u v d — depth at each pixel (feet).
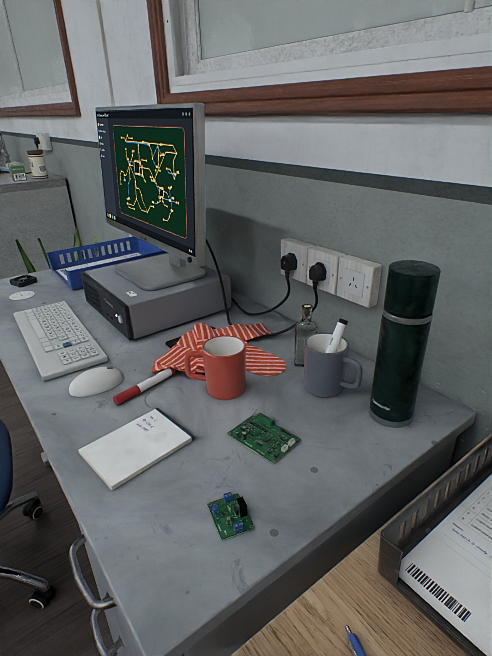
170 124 2.795
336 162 2.767
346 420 2.392
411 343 2.090
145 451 2.176
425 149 2.276
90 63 5.348
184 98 3.832
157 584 1.591
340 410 2.472
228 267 4.173
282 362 2.935
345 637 1.418
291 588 1.859
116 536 1.775
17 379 2.843
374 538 1.738
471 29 2.092
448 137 2.164
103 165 3.874
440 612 1.466
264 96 3.032
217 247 4.226
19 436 5.967
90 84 5.538
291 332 3.341
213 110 3.534
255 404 2.541
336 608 1.500
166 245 3.246
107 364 2.984
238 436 2.274
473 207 2.166
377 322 2.883
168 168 2.948
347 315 3.086
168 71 4.017
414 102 2.188
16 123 9.327
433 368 2.635
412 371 2.169
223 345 2.677
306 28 2.888
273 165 3.245
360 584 1.573
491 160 2.038
